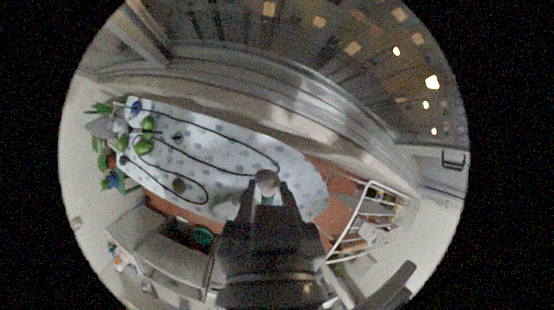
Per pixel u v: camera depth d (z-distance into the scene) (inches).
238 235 3.16
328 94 9.27
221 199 14.78
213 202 14.93
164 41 5.78
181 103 19.57
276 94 10.30
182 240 49.53
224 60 8.84
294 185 15.91
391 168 13.93
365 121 10.19
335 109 11.06
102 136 8.38
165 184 13.91
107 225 14.63
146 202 43.32
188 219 48.95
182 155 13.92
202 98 10.40
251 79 9.55
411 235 20.66
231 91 10.58
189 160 14.10
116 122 9.49
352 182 56.98
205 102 13.89
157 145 13.30
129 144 12.43
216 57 8.47
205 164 14.39
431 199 15.25
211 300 18.97
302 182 16.00
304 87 9.87
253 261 2.05
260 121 15.92
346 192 57.08
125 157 12.00
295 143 26.42
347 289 34.61
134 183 36.87
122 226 21.89
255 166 15.10
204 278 23.40
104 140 15.19
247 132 14.61
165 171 13.57
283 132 18.24
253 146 14.85
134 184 36.89
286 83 10.29
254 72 9.88
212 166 14.29
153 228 34.56
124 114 11.65
